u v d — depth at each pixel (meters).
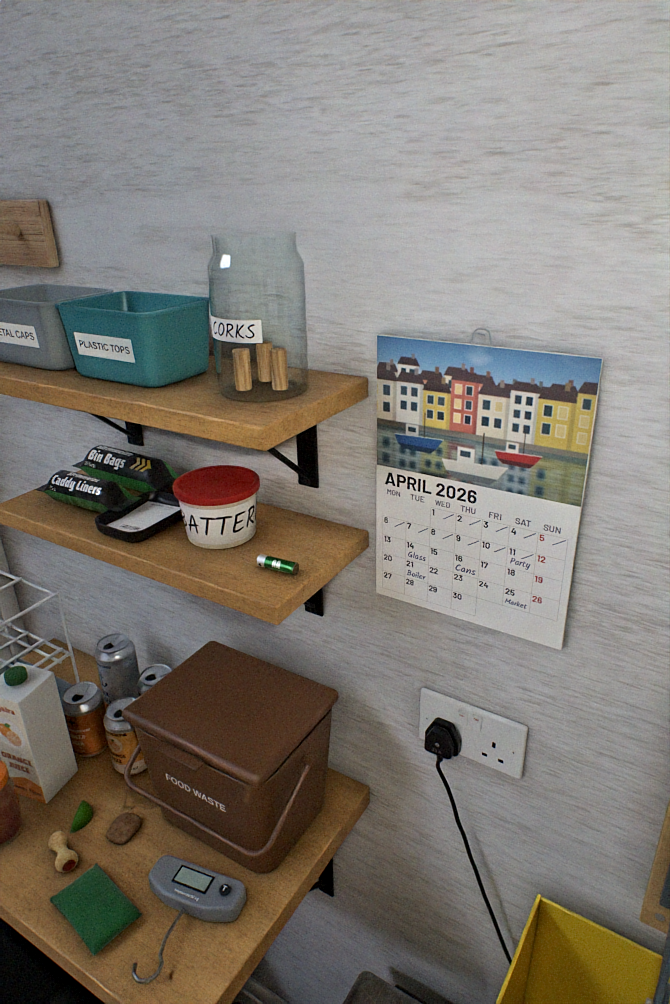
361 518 0.880
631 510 0.690
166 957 0.844
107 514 0.908
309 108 0.711
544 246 0.640
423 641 0.902
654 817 0.813
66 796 1.068
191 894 0.889
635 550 0.704
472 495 0.769
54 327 0.822
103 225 0.927
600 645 0.766
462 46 0.614
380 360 0.767
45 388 0.799
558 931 0.933
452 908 1.078
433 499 0.799
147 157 0.845
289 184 0.756
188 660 1.031
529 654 0.821
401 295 0.735
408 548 0.845
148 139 0.834
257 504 0.957
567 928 0.922
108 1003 0.824
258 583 0.771
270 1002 1.518
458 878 1.043
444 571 0.829
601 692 0.788
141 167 0.856
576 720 0.821
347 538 0.862
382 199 0.706
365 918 1.217
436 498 0.796
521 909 0.995
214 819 0.930
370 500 0.861
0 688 0.999
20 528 0.950
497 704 0.876
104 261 0.951
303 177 0.744
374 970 1.266
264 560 0.794
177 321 0.761
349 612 0.954
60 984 1.609
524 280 0.662
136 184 0.870
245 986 1.553
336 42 0.672
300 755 0.909
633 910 0.884
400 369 0.758
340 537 0.865
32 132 0.932
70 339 0.800
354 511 0.881
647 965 0.870
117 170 0.878
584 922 0.901
